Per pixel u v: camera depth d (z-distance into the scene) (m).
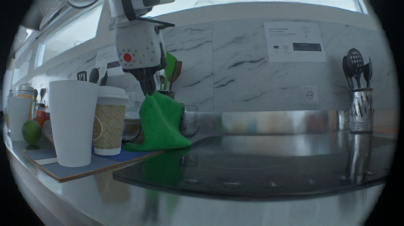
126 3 0.250
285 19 0.709
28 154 0.193
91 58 1.052
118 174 0.192
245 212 0.121
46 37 1.446
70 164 0.191
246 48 0.761
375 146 0.233
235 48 0.775
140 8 0.265
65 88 0.183
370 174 0.120
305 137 0.521
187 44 0.843
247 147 0.406
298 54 0.690
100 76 1.006
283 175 0.189
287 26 0.705
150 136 0.351
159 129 0.370
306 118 0.653
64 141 0.187
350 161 0.189
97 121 0.285
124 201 0.133
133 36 0.308
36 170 0.147
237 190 0.158
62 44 2.871
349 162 0.186
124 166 0.246
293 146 0.378
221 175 0.208
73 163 0.194
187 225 0.105
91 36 2.845
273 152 0.330
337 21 0.630
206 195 0.160
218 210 0.128
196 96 0.817
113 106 0.296
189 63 0.834
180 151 0.366
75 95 0.193
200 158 0.303
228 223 0.107
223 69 0.787
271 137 0.582
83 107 0.206
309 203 0.116
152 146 0.351
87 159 0.217
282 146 0.390
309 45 0.673
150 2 0.260
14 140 0.267
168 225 0.104
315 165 0.208
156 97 0.425
